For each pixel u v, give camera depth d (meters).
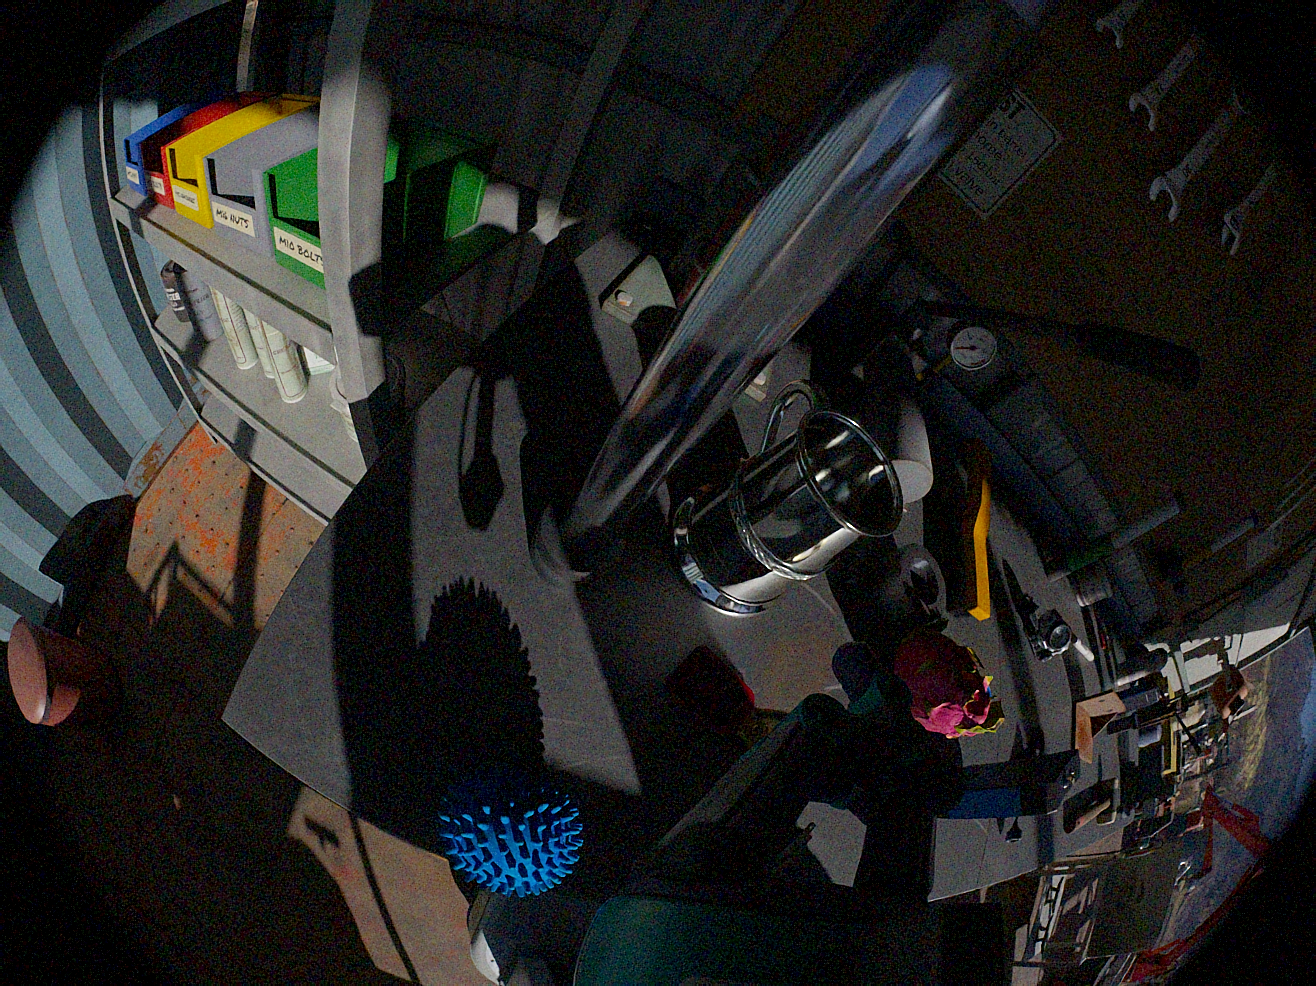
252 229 0.256
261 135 0.235
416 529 0.231
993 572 0.495
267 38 0.246
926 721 0.255
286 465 0.820
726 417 0.388
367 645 0.188
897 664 0.302
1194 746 0.545
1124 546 0.715
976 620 0.425
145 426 0.597
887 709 0.106
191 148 0.192
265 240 0.272
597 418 0.326
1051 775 0.189
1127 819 0.455
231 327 0.458
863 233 0.074
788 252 0.081
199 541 0.711
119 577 0.503
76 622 0.330
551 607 0.246
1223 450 0.340
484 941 0.458
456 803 0.140
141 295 0.375
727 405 0.128
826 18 0.250
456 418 0.275
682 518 0.304
